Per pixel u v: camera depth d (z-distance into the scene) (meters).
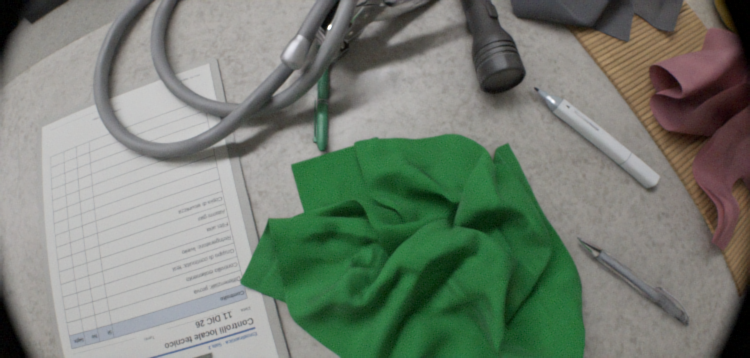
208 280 0.290
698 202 0.306
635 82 0.342
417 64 0.351
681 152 0.320
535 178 0.318
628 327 0.281
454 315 0.284
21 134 0.333
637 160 0.307
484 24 0.325
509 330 0.280
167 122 0.330
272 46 0.357
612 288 0.290
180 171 0.317
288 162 0.323
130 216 0.305
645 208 0.310
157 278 0.290
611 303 0.287
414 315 0.283
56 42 1.412
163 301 0.285
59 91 0.347
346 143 0.328
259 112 0.317
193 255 0.296
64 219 0.304
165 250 0.297
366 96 0.341
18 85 0.351
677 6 0.364
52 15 1.461
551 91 0.343
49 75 0.353
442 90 0.343
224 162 0.319
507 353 0.240
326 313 0.274
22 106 0.343
